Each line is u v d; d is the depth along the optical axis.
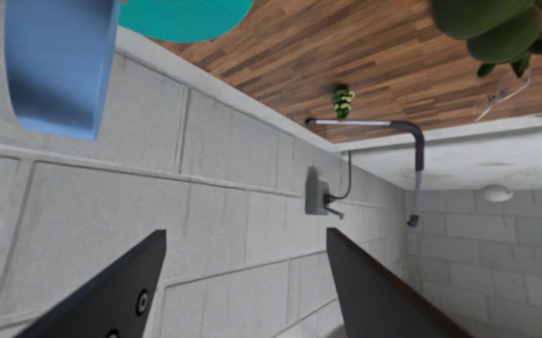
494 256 1.824
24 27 0.086
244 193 0.601
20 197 0.303
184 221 0.467
